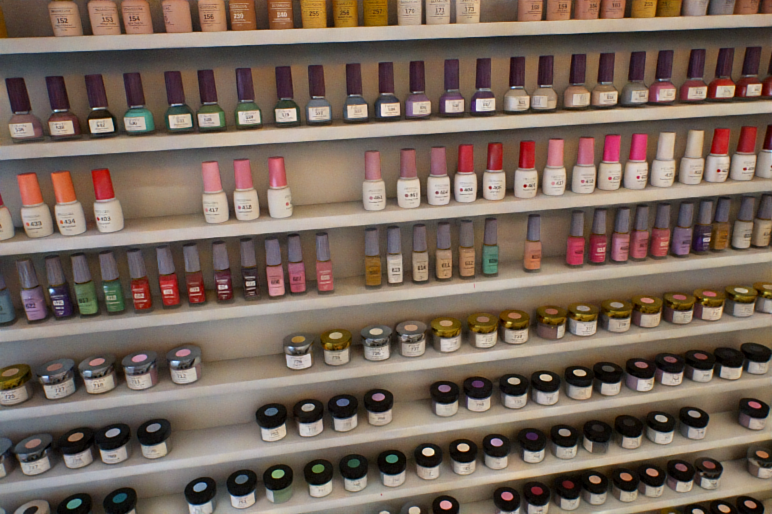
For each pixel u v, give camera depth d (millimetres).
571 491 1029
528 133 858
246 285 801
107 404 805
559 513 1035
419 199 800
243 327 879
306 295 820
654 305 925
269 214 791
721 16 777
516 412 933
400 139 828
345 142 816
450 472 975
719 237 912
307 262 863
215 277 800
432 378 967
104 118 696
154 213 802
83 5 711
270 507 915
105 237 732
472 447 972
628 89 806
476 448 969
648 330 932
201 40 678
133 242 740
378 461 947
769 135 874
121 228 747
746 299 947
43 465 831
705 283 1001
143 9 667
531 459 984
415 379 962
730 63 818
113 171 775
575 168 835
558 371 1007
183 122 710
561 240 925
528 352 898
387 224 866
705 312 949
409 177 786
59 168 762
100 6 656
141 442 845
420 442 1005
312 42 700
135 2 661
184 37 674
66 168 764
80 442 835
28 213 715
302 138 734
